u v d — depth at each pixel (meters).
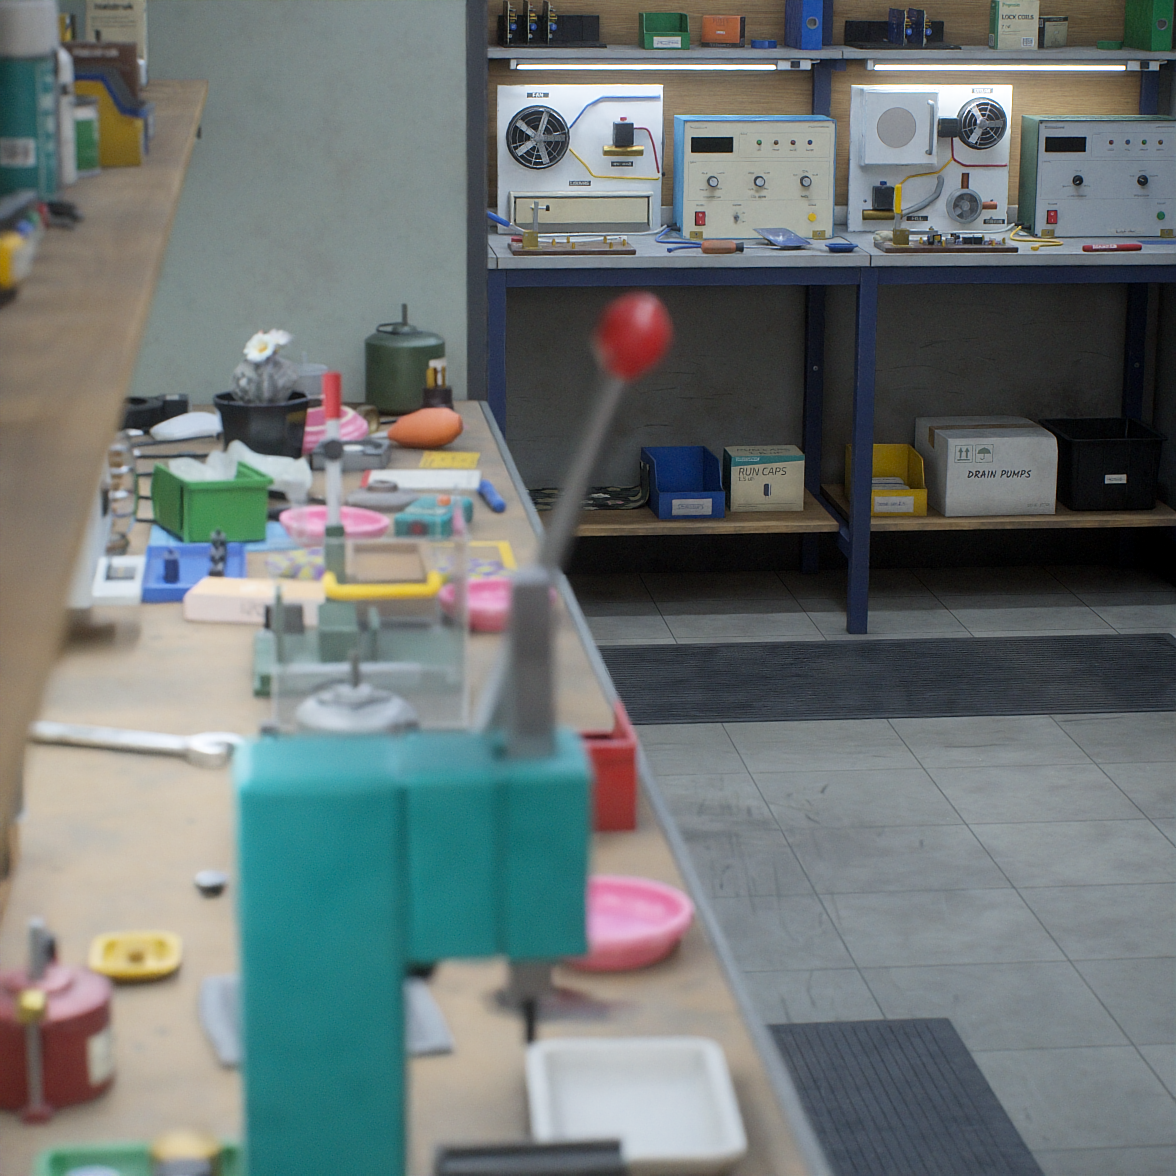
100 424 1.410
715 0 6.479
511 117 6.308
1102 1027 4.080
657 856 2.211
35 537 1.162
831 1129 3.729
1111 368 6.812
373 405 4.077
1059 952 4.371
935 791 5.156
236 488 3.223
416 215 4.148
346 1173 1.344
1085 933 4.452
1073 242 6.290
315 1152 1.339
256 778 1.297
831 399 6.753
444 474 3.646
